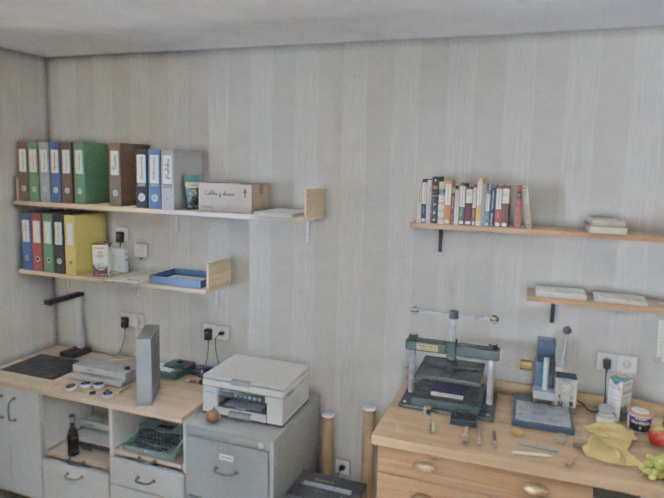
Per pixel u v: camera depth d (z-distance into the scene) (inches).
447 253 110.78
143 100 130.27
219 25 100.76
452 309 102.95
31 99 135.24
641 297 97.21
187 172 120.66
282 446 105.13
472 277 109.69
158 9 91.00
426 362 105.09
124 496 115.68
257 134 121.55
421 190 103.29
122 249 130.95
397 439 89.78
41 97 137.92
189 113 126.59
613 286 101.42
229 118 123.37
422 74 108.34
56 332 147.49
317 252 120.08
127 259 131.86
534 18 90.78
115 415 116.35
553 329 105.76
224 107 123.46
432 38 106.86
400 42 109.03
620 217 99.72
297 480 108.97
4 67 127.83
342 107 114.47
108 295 140.46
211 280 119.49
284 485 107.40
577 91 99.66
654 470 79.56
